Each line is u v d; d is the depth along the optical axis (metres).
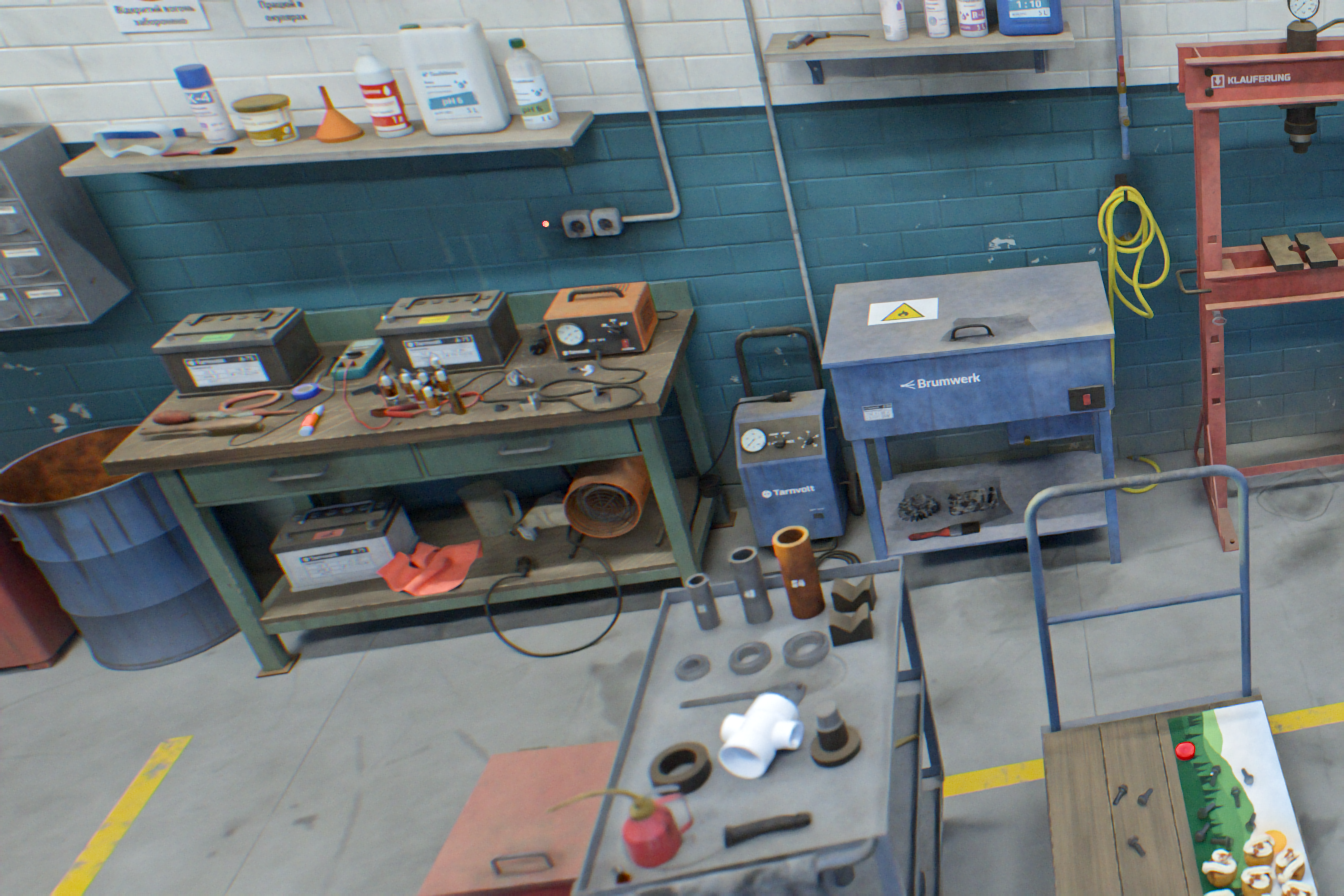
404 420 3.283
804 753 2.306
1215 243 3.832
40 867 2.976
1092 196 4.067
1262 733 3.195
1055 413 3.710
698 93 3.582
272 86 3.286
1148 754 3.125
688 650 2.532
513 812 2.584
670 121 3.599
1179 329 4.405
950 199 3.944
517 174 3.558
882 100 3.734
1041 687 3.585
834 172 3.801
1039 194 4.014
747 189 3.754
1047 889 3.001
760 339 4.000
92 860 2.995
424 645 3.662
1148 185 4.103
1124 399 4.487
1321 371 4.661
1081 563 4.077
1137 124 3.986
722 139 3.663
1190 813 2.968
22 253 3.127
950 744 3.389
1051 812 2.960
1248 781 3.036
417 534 3.815
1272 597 3.956
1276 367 4.599
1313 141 4.184
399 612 3.573
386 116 3.253
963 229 4.004
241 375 3.354
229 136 3.215
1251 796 3.018
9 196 3.061
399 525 3.690
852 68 3.664
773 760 2.289
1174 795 3.015
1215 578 4.029
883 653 2.540
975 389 3.597
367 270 3.577
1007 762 3.340
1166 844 2.890
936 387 3.559
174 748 3.300
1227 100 3.603
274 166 3.381
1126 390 4.473
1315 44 3.632
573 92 3.492
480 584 3.623
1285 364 4.602
